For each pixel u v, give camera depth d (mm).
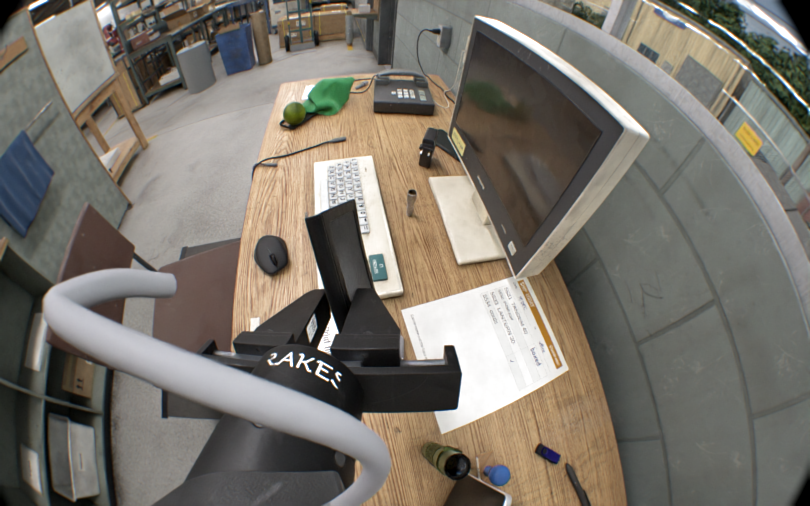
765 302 124
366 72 2632
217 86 2492
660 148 288
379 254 489
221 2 4345
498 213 459
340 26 3219
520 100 330
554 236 327
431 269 515
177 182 1591
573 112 241
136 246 1281
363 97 847
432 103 772
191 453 795
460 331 457
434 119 799
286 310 173
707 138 218
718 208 201
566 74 230
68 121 649
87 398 674
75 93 725
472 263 530
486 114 431
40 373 367
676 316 296
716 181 196
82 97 814
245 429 64
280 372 92
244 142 1843
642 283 374
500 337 456
